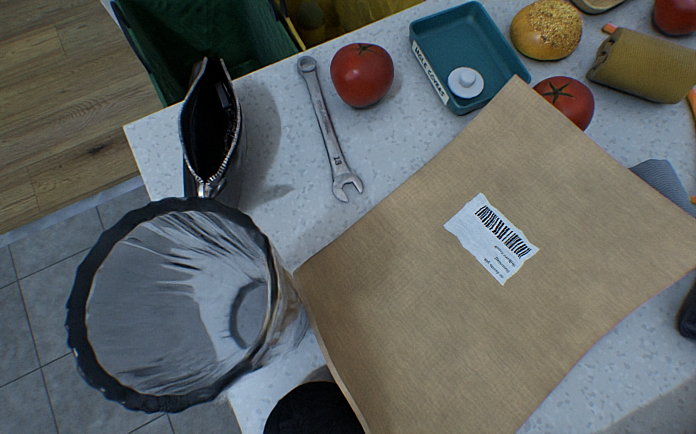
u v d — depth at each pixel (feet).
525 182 1.169
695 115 1.295
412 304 1.090
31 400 3.666
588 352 1.071
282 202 1.195
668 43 1.198
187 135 1.038
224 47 2.800
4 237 4.141
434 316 1.081
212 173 1.128
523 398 1.020
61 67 4.832
